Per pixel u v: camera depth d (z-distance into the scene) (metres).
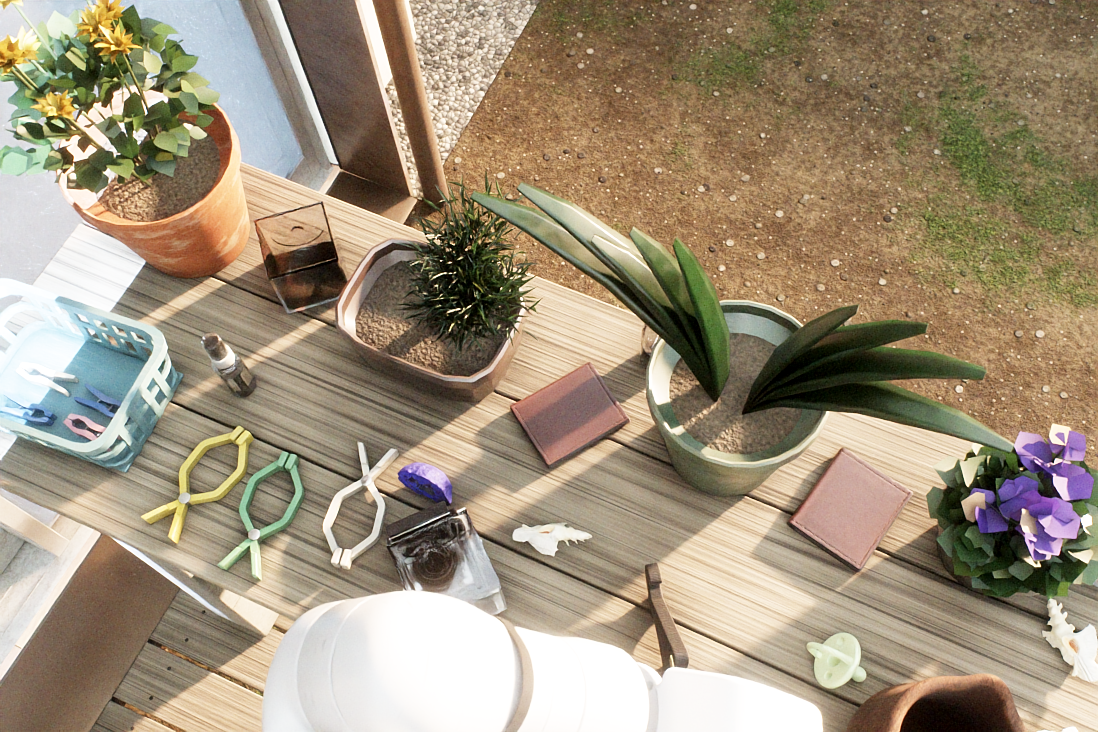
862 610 1.091
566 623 1.094
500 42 2.871
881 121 2.729
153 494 1.165
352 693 0.505
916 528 1.124
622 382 1.202
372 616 0.516
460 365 1.161
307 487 1.163
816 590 1.100
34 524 1.857
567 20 2.898
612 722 0.617
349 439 1.184
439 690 0.511
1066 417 2.388
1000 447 0.864
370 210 2.248
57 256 1.292
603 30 2.880
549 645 0.610
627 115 2.764
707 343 0.952
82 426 1.196
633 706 0.631
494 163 2.716
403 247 1.207
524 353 1.221
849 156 2.689
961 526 0.988
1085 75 2.762
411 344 1.173
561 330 1.232
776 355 0.970
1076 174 2.643
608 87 2.803
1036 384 2.422
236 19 1.860
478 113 2.781
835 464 1.141
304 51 1.969
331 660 0.518
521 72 2.832
